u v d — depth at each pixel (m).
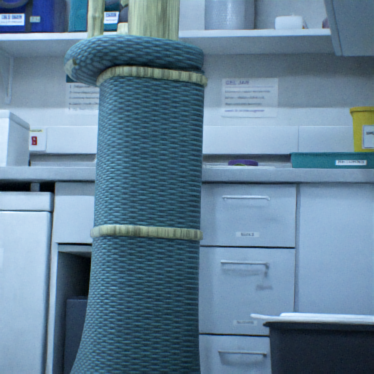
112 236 2.833
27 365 3.347
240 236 3.277
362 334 2.519
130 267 2.823
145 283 2.829
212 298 3.270
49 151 3.999
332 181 3.223
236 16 3.760
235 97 3.940
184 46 2.904
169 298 2.846
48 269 3.400
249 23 3.968
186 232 2.875
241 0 3.769
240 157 3.914
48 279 3.401
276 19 3.725
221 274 3.274
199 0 4.013
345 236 3.222
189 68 2.932
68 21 4.095
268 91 3.921
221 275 3.274
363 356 2.515
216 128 3.896
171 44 2.887
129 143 2.858
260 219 3.273
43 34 3.840
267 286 3.245
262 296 3.244
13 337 3.365
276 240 3.257
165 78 2.901
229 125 3.935
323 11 3.923
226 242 3.283
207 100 3.961
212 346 3.253
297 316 2.570
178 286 2.859
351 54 3.177
